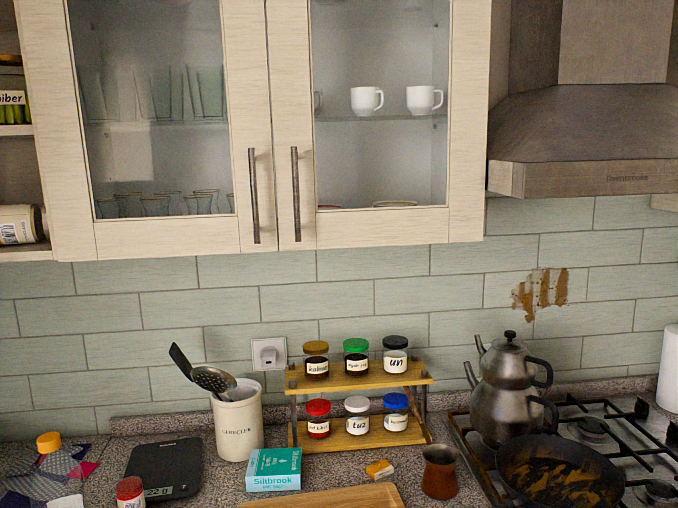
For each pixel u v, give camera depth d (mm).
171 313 1276
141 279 1249
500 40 1213
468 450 1180
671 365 1334
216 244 918
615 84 1021
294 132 888
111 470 1178
